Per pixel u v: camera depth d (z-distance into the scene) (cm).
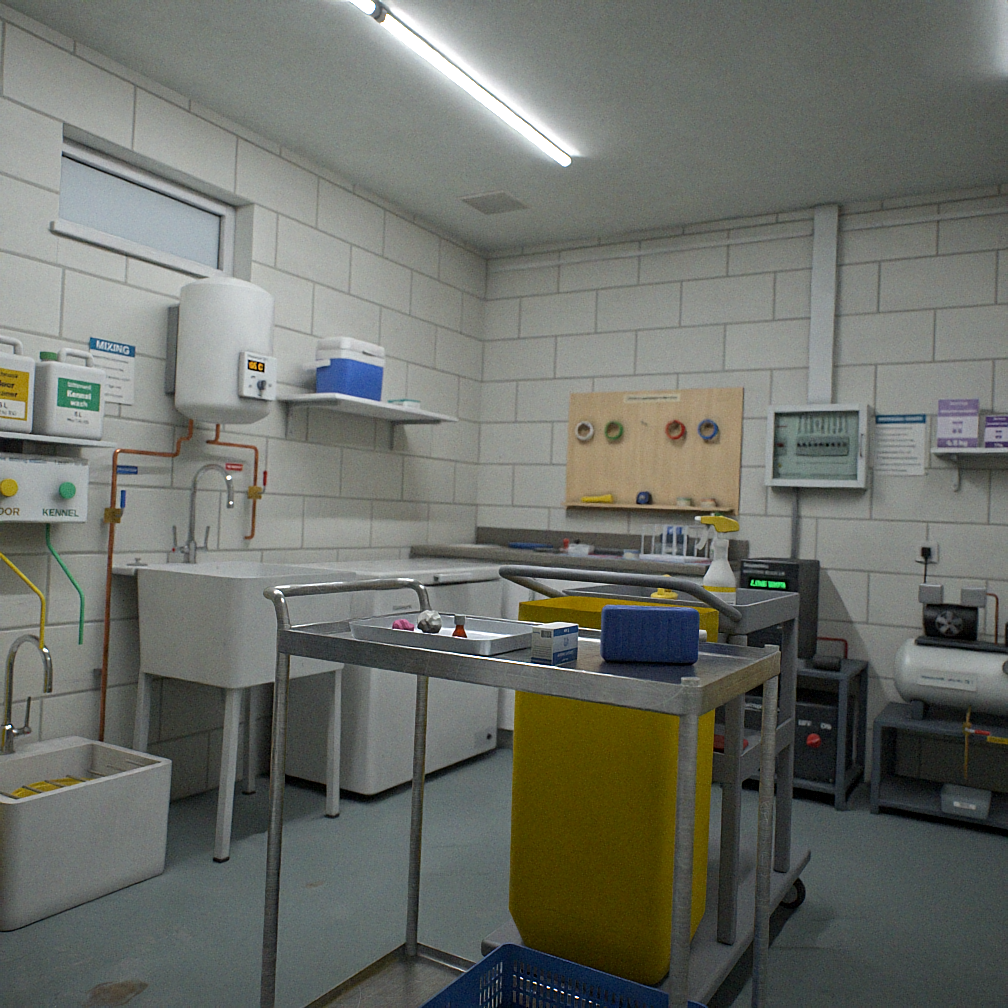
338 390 359.3
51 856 232.6
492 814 327.0
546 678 128.9
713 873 239.2
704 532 226.3
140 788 255.1
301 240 374.9
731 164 362.9
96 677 298.9
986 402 371.4
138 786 254.5
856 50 272.3
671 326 442.4
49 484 268.7
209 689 313.1
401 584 193.2
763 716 154.8
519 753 192.2
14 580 274.1
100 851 244.9
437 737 365.1
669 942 177.9
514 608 414.4
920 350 384.8
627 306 454.6
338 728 316.7
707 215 424.6
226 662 274.3
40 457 266.2
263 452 359.9
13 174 270.4
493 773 378.4
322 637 150.5
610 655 148.5
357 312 406.4
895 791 356.1
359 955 220.1
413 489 446.1
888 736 381.4
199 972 209.0
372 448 418.1
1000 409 368.8
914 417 384.6
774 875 239.6
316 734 343.5
